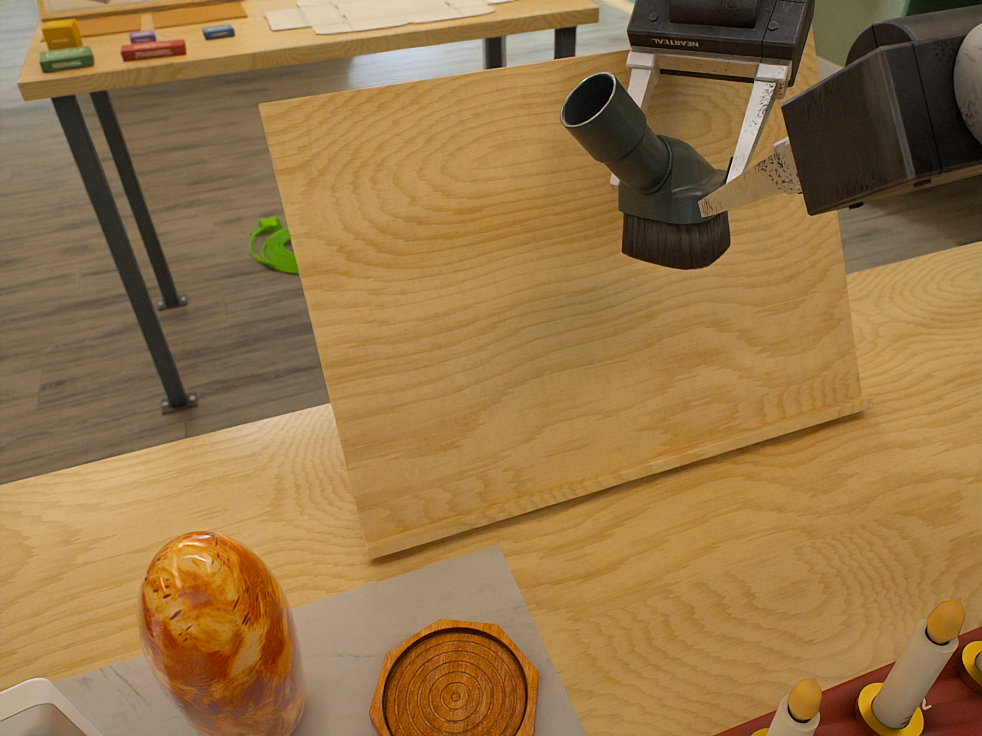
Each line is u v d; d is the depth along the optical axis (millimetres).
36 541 599
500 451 595
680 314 627
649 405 627
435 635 516
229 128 3468
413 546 571
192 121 3544
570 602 544
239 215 2825
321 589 558
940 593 542
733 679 497
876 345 760
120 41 1613
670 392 631
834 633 520
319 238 543
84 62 1480
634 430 625
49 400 2049
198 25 1690
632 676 500
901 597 540
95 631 536
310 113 534
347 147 543
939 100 288
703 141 619
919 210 2721
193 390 2065
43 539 600
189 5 1814
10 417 2001
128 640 530
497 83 568
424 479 580
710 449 632
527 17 1685
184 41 1551
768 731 403
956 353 747
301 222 539
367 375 561
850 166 308
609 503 613
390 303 561
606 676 501
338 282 550
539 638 522
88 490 638
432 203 563
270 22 1683
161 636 379
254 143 3330
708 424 643
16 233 2764
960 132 290
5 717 343
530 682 483
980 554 566
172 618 375
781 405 662
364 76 3956
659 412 630
